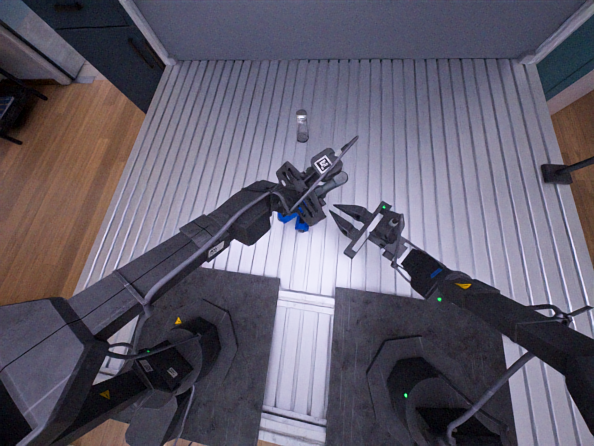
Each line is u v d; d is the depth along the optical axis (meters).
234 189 0.624
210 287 0.499
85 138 1.698
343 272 0.521
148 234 0.609
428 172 0.576
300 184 0.346
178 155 0.685
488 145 0.582
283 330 0.496
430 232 0.528
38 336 0.123
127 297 0.154
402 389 0.352
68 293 1.311
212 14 0.651
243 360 0.445
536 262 0.483
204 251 0.196
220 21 0.668
